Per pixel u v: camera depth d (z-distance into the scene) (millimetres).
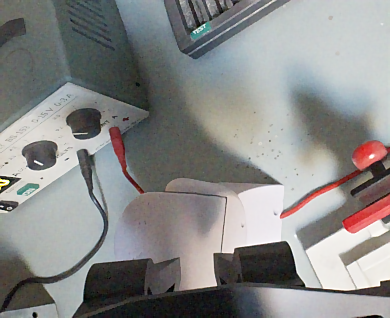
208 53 390
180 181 249
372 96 315
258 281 141
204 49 379
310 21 355
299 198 316
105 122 366
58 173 405
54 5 345
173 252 233
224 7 375
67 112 333
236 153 349
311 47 347
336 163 312
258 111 351
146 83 412
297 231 310
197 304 104
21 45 341
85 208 400
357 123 314
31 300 396
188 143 372
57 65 315
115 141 370
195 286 231
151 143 389
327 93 330
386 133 303
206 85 381
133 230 253
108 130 377
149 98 405
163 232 239
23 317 351
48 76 316
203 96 379
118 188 390
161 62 411
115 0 465
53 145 357
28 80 325
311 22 354
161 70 408
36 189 405
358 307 111
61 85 312
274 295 107
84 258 384
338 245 280
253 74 364
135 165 389
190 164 365
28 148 346
